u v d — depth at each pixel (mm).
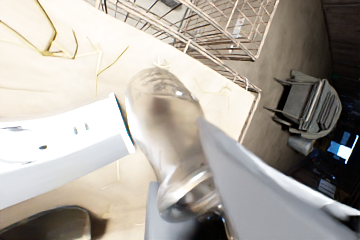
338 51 3553
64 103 128
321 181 6505
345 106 8064
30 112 111
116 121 150
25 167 91
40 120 103
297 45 2079
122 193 232
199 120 64
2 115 104
